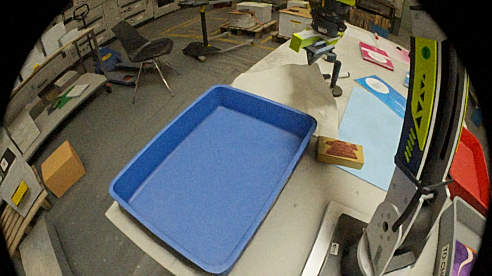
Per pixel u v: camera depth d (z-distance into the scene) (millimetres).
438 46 95
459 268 266
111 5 2768
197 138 480
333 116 506
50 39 1190
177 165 441
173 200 397
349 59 734
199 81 2111
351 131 493
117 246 1185
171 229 365
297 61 691
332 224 354
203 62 2358
